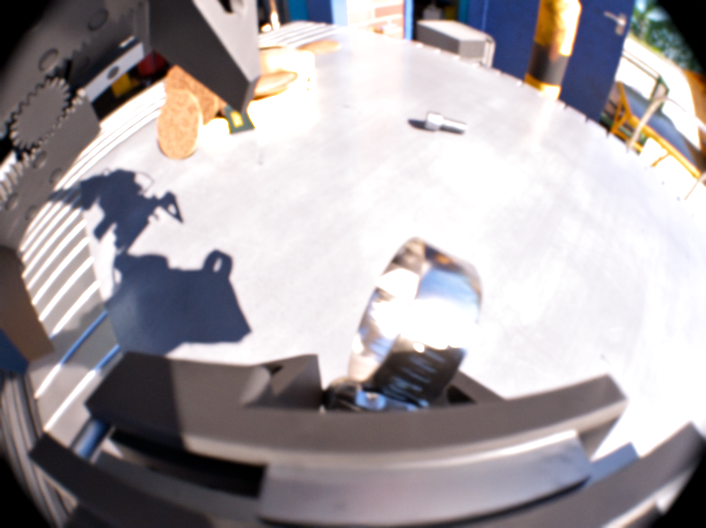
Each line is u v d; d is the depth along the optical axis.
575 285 0.293
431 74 0.578
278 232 0.355
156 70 2.501
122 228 0.384
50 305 0.316
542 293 0.292
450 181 0.386
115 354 0.285
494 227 0.342
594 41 1.042
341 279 0.317
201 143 0.479
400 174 0.397
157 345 0.283
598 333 0.258
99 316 0.304
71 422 0.222
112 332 0.292
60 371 0.258
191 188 0.413
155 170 0.453
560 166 0.403
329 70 0.605
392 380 0.059
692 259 0.288
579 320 0.270
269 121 0.479
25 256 0.384
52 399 0.234
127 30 0.060
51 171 0.059
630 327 0.254
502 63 1.732
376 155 0.421
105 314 0.309
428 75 0.574
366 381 0.064
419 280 0.059
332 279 0.317
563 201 0.362
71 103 0.051
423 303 0.057
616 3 0.698
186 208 0.391
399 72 0.584
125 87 2.663
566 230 0.335
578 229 0.335
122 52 0.064
